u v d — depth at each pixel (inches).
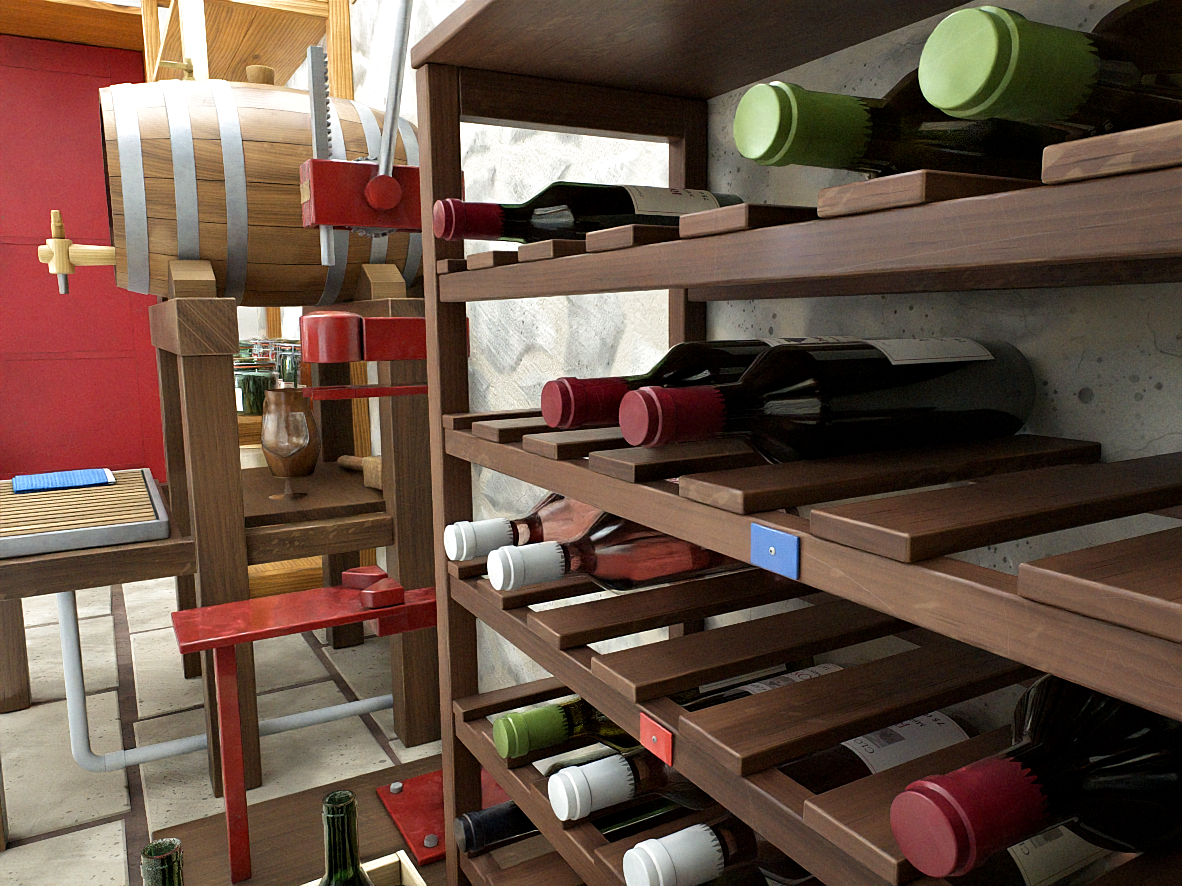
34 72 132.20
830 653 31.16
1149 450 21.12
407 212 42.01
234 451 50.70
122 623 84.22
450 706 32.11
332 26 76.77
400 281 58.19
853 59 28.09
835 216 13.93
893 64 26.75
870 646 29.46
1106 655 10.64
